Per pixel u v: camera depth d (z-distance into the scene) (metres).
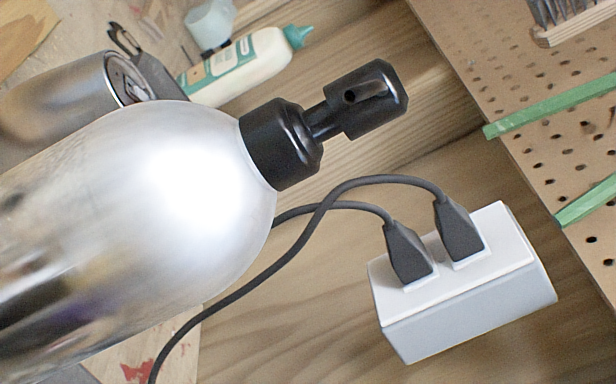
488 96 0.654
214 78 0.834
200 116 0.229
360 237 0.782
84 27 0.732
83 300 0.221
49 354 0.237
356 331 0.669
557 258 0.608
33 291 0.220
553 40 0.547
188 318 0.634
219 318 0.803
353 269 0.744
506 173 0.734
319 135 0.231
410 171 0.831
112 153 0.216
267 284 0.805
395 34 1.167
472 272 0.455
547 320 0.564
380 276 0.499
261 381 0.685
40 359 0.238
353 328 0.674
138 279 0.218
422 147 0.833
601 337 0.526
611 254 0.438
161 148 0.216
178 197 0.212
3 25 0.541
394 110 0.223
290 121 0.225
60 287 0.219
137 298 0.223
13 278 0.220
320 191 0.859
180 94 0.601
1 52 0.519
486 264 0.454
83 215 0.214
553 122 0.572
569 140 0.544
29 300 0.222
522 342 0.560
